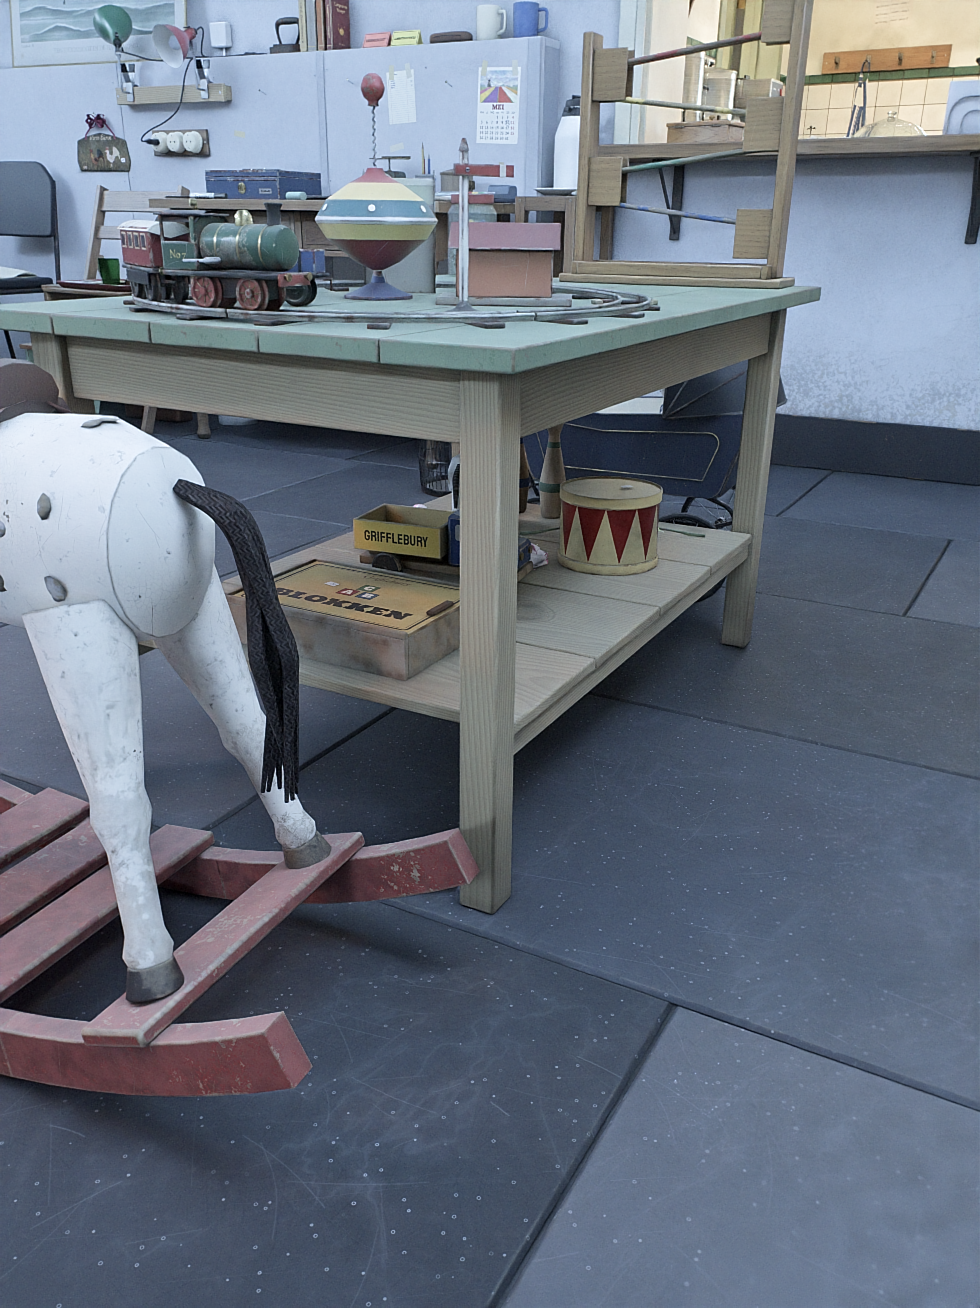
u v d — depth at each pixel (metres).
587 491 1.703
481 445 1.039
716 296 1.583
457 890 1.275
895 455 3.341
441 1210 0.867
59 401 0.984
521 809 1.451
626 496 1.675
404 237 1.404
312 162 3.854
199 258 1.113
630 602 1.578
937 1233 0.856
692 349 1.488
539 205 3.309
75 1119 0.951
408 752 1.603
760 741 1.651
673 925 1.217
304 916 1.225
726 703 1.778
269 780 0.947
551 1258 0.830
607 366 1.248
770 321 1.792
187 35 3.783
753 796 1.492
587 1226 0.856
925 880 1.308
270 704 0.903
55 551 0.859
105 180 4.320
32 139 4.429
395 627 1.301
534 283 1.364
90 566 0.858
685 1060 1.023
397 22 3.668
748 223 1.771
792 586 2.354
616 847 1.366
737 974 1.139
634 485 1.745
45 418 0.903
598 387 1.237
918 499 3.100
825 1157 0.921
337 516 2.864
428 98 3.575
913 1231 0.857
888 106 6.445
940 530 2.790
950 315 3.160
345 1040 1.042
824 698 1.802
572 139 3.337
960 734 1.682
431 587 1.444
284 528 2.746
